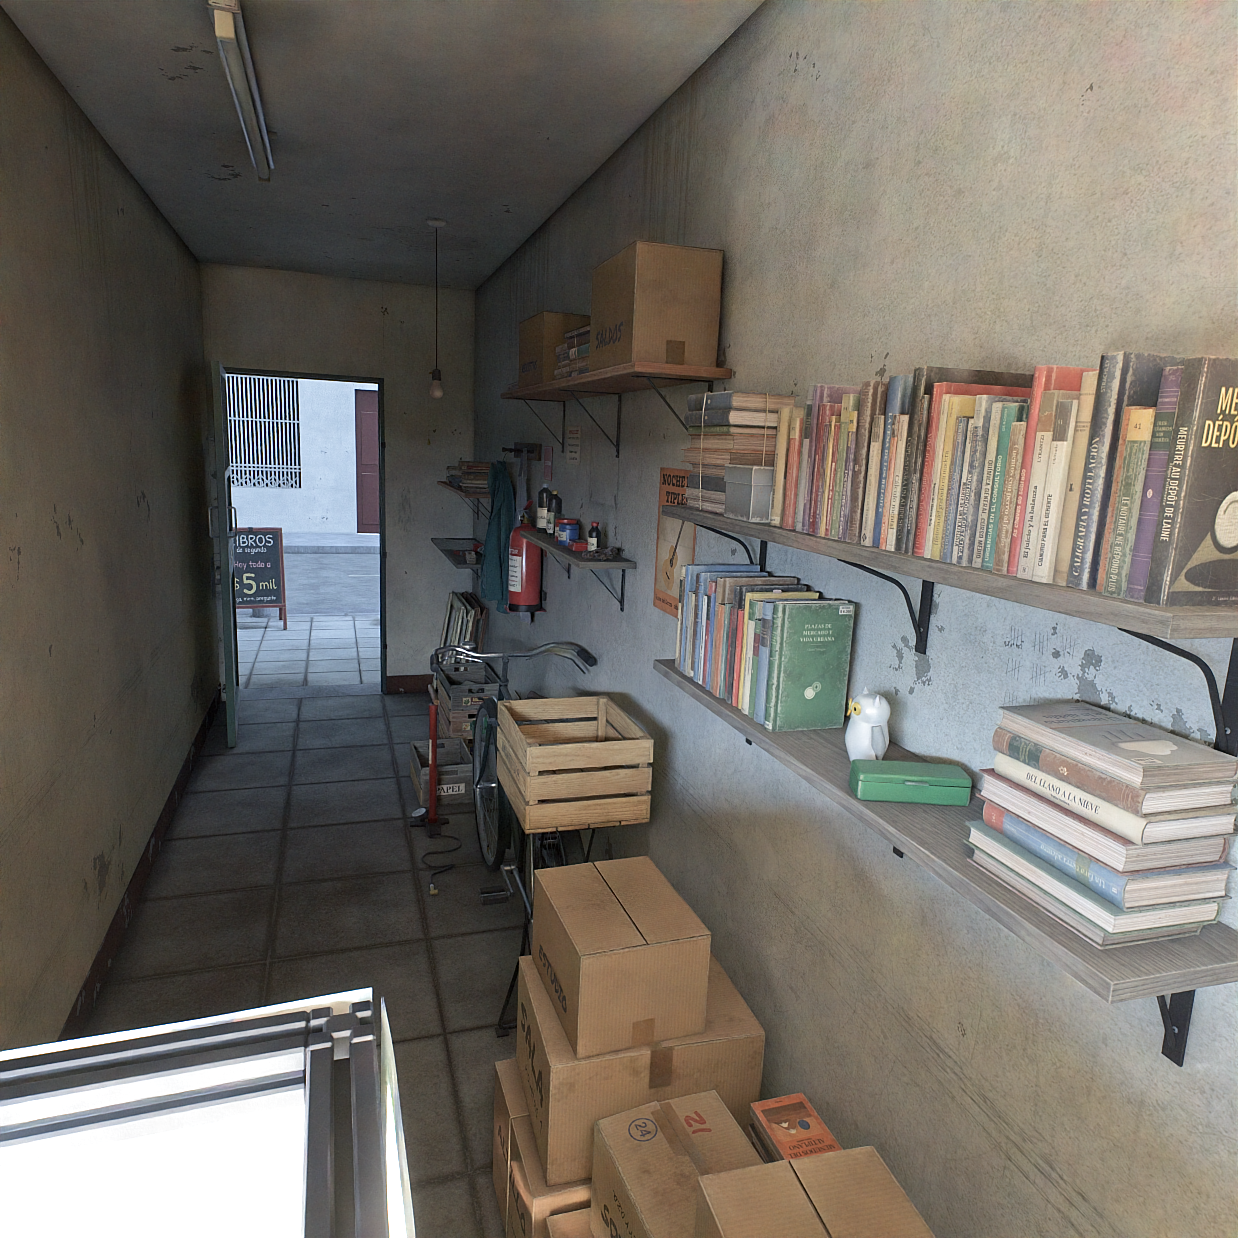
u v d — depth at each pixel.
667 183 2.594
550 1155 1.819
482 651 6.013
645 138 2.766
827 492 1.401
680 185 2.499
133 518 3.512
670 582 2.616
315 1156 0.344
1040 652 1.255
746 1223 1.196
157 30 2.324
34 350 2.396
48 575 2.463
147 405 3.832
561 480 3.853
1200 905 0.948
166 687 4.124
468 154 3.166
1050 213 1.229
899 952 1.584
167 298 4.379
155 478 3.964
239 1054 0.397
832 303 1.756
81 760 2.748
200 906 3.453
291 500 14.806
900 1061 1.589
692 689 1.882
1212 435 0.819
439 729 5.547
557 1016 1.929
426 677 6.434
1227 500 0.840
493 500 4.703
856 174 1.672
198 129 3.065
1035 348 1.256
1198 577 0.849
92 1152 0.415
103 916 2.986
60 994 2.529
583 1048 1.797
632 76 2.441
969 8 1.380
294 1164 0.450
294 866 3.794
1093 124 1.162
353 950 3.199
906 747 1.551
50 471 2.501
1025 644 1.282
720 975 2.106
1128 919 0.920
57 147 2.665
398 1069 2.615
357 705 6.068
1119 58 1.125
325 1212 0.320
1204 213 1.019
